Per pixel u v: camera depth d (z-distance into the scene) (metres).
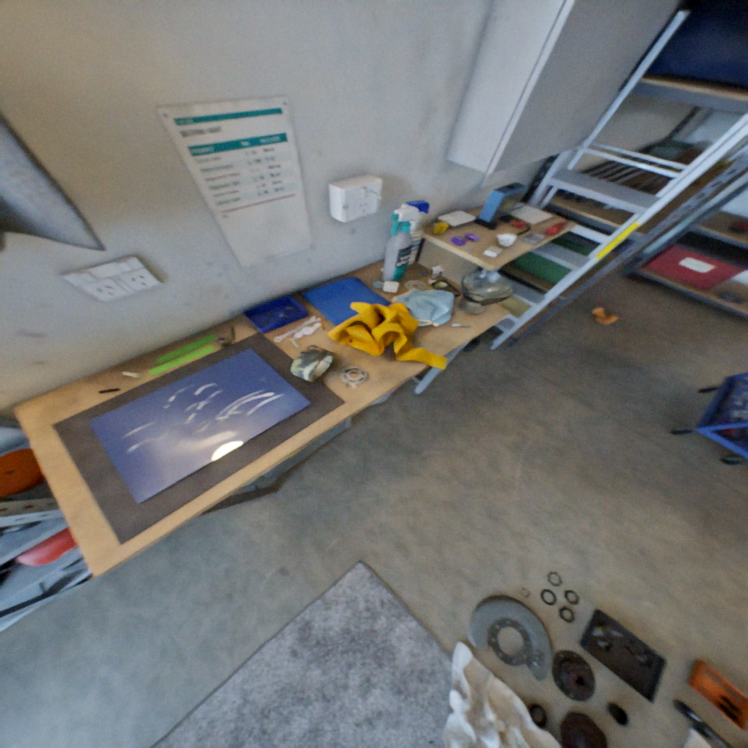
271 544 1.124
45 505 0.466
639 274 2.416
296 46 0.362
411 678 0.924
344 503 1.227
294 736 0.840
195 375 0.586
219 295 0.620
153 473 0.468
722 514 1.286
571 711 0.903
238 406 0.549
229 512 1.182
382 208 0.705
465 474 1.329
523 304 1.534
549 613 1.044
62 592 0.942
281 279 0.696
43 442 0.499
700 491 1.343
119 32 0.276
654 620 1.049
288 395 0.570
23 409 0.533
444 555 1.134
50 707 0.849
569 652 0.983
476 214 0.949
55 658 0.909
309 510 1.203
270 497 1.225
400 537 1.162
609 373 1.744
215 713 0.858
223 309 0.662
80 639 0.938
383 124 0.522
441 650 0.967
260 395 0.566
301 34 0.356
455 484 1.300
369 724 0.862
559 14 0.429
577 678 0.948
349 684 0.908
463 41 0.485
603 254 0.999
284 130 0.431
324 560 1.102
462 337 0.709
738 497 1.336
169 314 0.582
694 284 2.145
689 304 2.205
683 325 2.052
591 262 1.044
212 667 0.916
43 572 0.721
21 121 0.284
